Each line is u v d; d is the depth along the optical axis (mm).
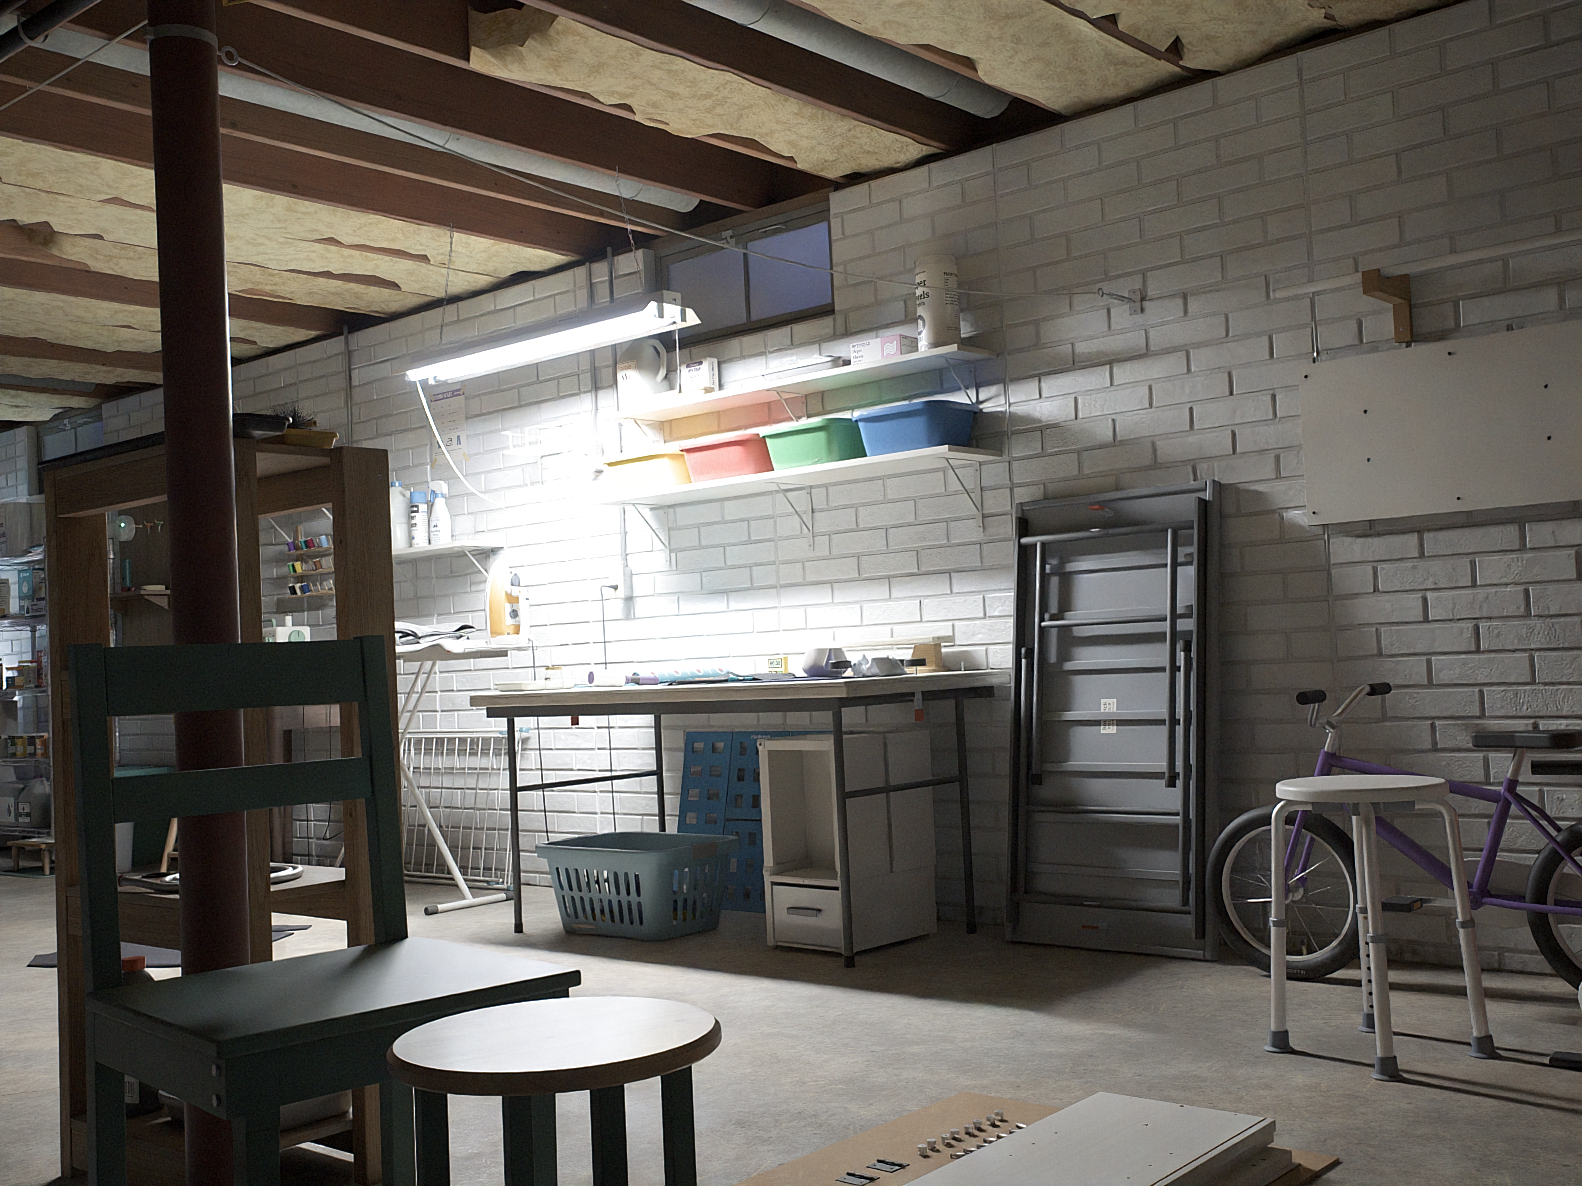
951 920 4805
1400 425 3895
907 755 4521
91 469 2675
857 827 4348
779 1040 3416
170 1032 1712
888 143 4784
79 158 4571
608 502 5401
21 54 4006
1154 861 4172
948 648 4810
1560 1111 2693
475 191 5059
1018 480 4643
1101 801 4297
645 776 5431
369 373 6743
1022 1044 3284
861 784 4371
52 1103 3223
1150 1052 3177
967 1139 2647
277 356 7199
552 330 4948
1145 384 4382
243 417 2420
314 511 7012
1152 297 4369
